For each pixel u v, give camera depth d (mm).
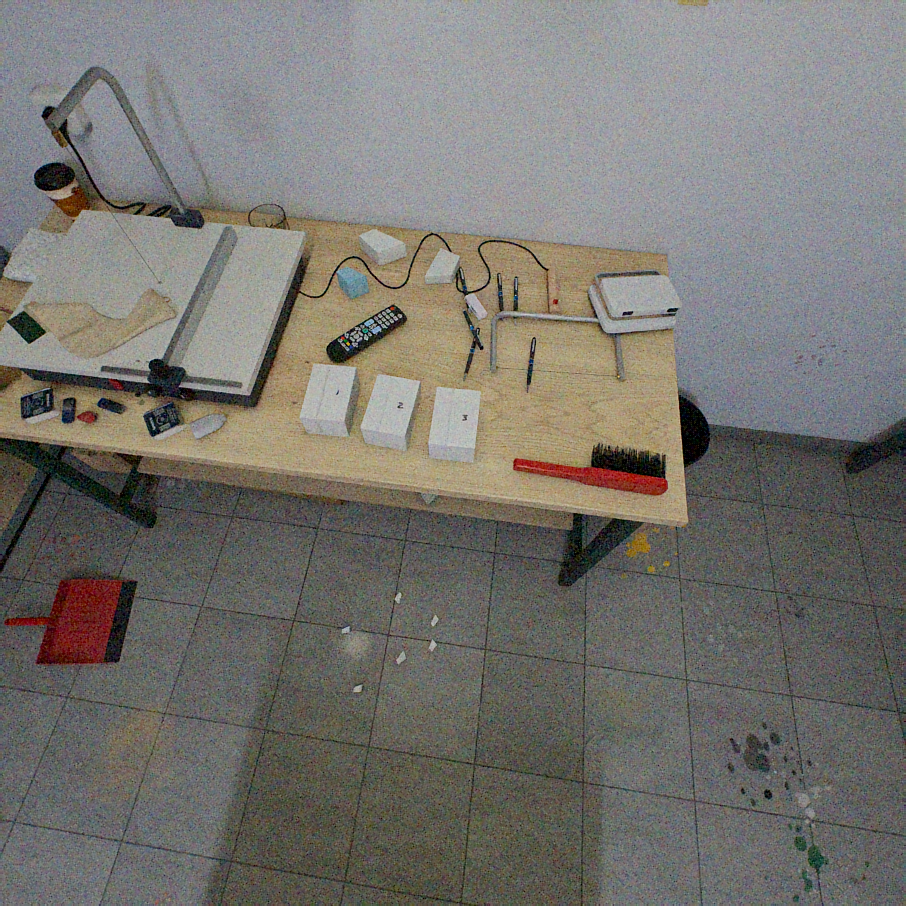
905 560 1626
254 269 997
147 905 1244
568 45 821
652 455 890
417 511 1697
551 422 956
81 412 965
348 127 995
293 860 1283
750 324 1316
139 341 918
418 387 919
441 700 1445
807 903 1248
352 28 842
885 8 727
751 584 1591
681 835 1307
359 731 1410
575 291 1101
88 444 940
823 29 758
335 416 892
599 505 882
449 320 1065
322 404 903
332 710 1433
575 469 875
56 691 1454
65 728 1413
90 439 939
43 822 1318
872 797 1344
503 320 1065
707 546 1645
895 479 1751
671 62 822
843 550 1640
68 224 1194
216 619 1543
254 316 944
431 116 953
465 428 881
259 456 924
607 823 1318
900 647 1510
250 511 1697
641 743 1398
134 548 1640
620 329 1021
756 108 865
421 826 1315
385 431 879
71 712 1431
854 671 1480
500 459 921
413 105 940
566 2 772
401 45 854
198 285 936
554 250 1156
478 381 997
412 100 932
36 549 1639
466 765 1375
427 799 1341
